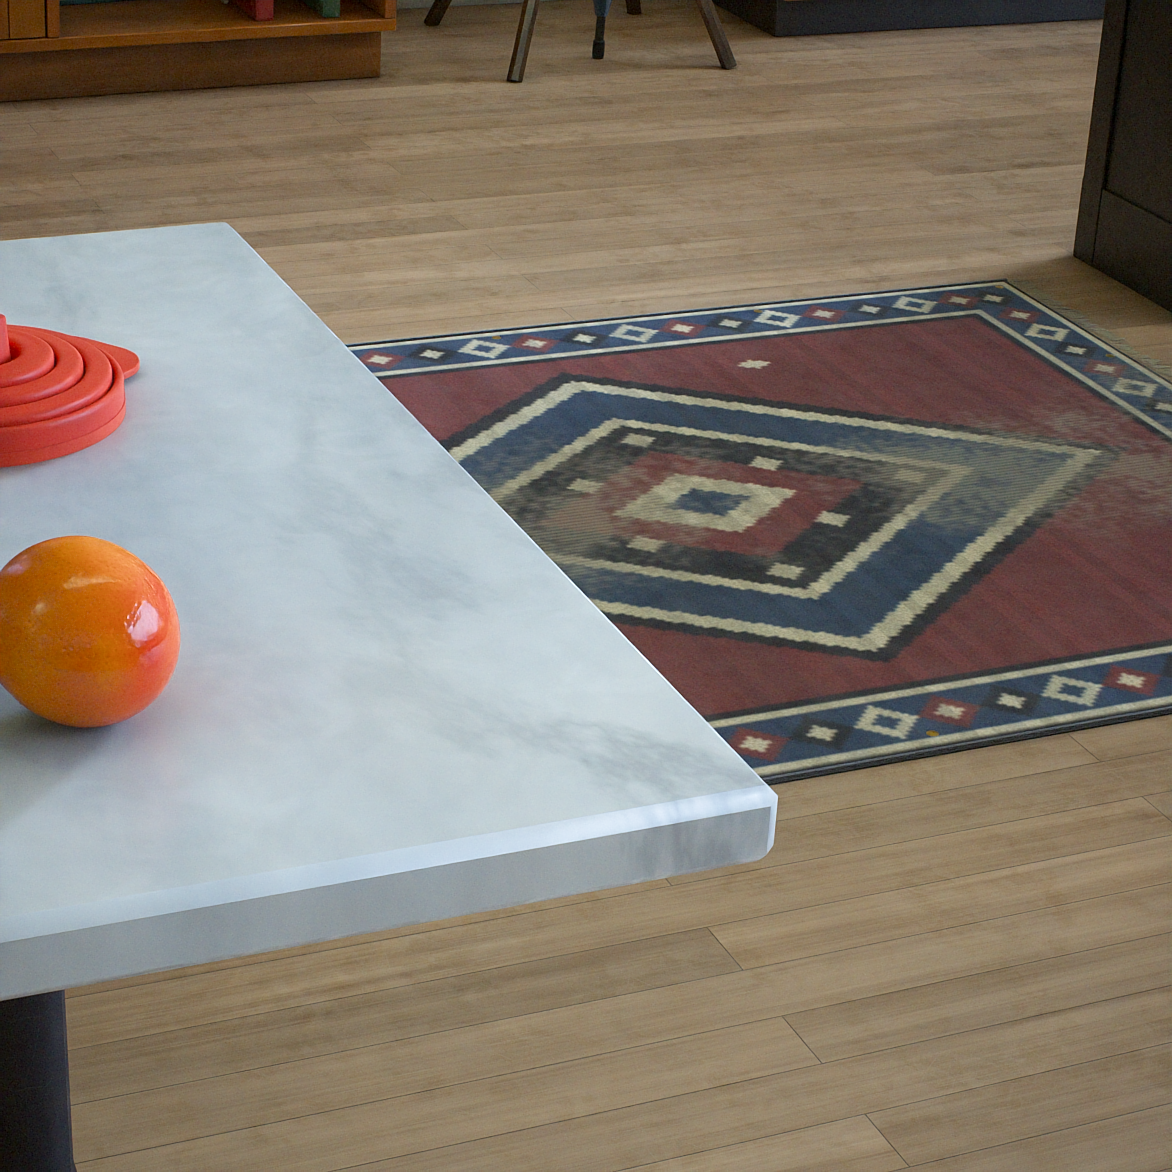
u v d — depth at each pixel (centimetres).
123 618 84.3
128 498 103.6
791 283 351.2
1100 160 358.2
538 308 337.8
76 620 83.7
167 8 424.3
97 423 108.1
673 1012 200.7
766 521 281.1
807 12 469.7
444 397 307.9
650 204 378.8
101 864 79.8
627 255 358.1
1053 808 230.9
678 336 329.7
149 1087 189.1
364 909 81.2
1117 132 354.8
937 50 466.8
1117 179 356.3
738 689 246.8
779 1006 202.1
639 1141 186.4
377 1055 194.0
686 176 391.8
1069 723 244.3
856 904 215.5
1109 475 296.9
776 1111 190.3
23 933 77.0
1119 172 355.6
